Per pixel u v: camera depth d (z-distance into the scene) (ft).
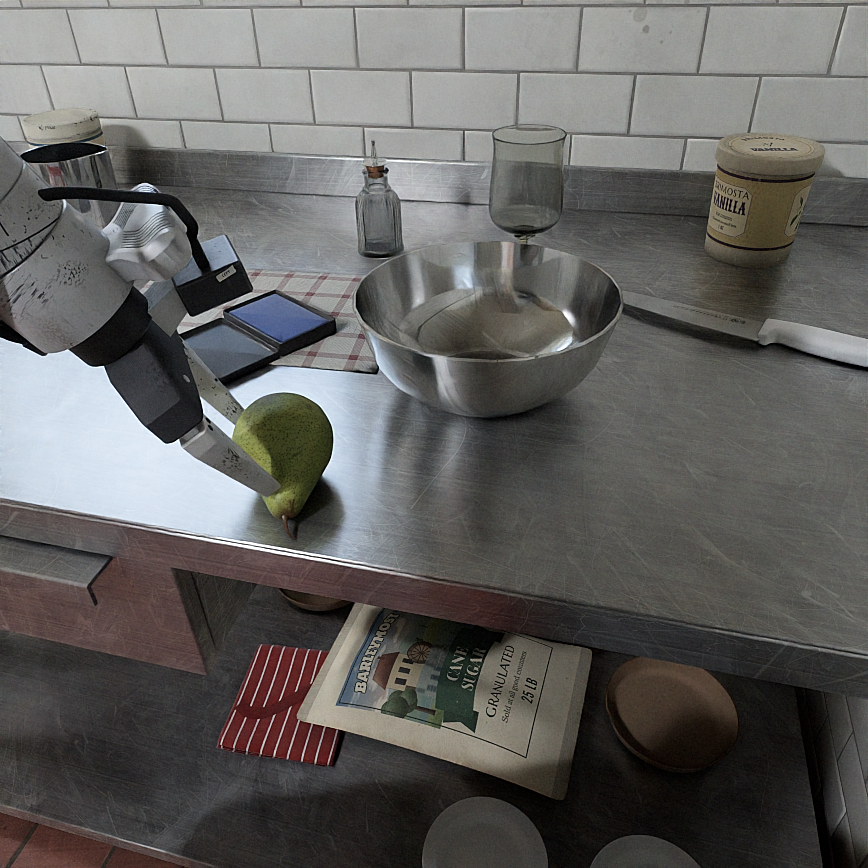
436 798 3.544
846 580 1.591
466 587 1.637
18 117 4.016
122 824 3.494
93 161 2.907
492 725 3.528
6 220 1.195
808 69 2.951
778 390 2.191
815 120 3.045
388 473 1.938
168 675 4.160
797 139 2.834
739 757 3.659
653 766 3.591
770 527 1.729
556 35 3.111
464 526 1.766
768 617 1.519
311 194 3.775
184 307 1.473
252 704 3.955
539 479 1.897
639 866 3.247
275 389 2.288
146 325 1.448
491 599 1.637
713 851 3.308
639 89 3.148
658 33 3.012
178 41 3.541
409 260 2.340
